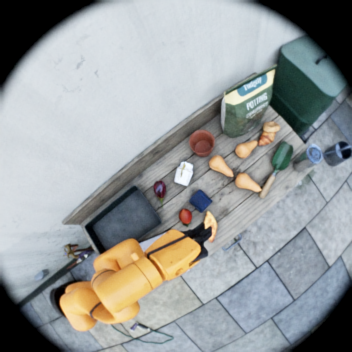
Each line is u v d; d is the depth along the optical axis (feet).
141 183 3.201
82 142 1.857
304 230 5.087
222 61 2.070
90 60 1.153
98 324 5.718
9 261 2.579
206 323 5.159
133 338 5.390
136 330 5.474
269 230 5.302
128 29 1.097
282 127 2.924
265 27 1.779
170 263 1.325
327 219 4.966
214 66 2.083
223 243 2.832
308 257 4.920
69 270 6.102
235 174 2.951
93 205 3.041
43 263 3.871
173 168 3.144
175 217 3.020
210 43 1.686
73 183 2.328
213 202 2.954
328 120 5.372
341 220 4.842
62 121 1.460
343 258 4.601
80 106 1.468
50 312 6.135
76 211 2.838
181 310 5.368
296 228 5.149
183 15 1.206
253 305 5.006
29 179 1.686
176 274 1.365
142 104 1.972
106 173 2.683
